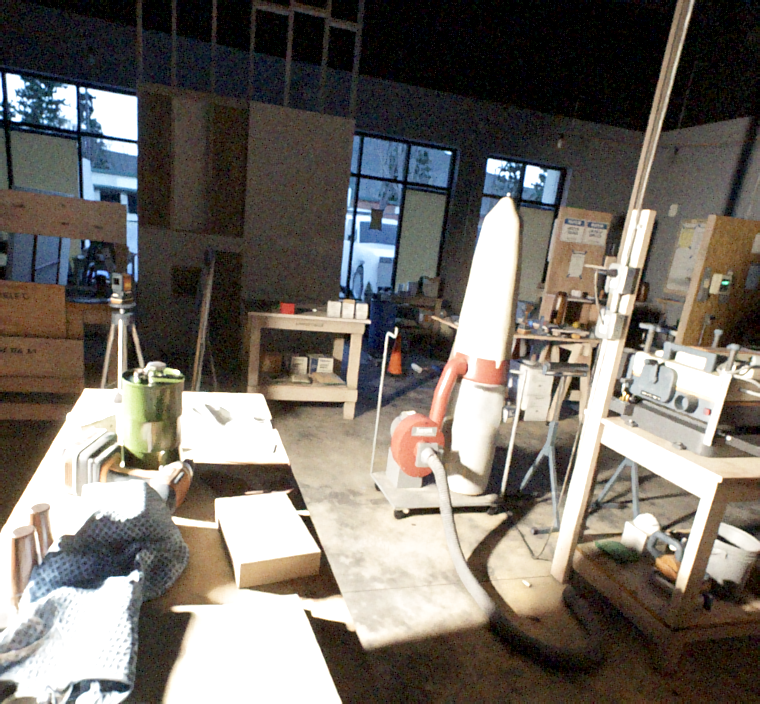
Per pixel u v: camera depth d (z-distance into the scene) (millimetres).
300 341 6103
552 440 3201
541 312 6788
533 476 3906
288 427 4275
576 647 2240
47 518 721
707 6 5385
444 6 7477
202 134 5345
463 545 2898
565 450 4512
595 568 2486
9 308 3396
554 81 8191
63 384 3573
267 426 1383
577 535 2592
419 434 3038
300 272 5883
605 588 2426
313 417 4567
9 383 3483
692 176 8173
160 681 556
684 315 6698
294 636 640
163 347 5721
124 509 788
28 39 6365
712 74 7915
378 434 4360
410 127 7816
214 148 5330
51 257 6075
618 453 4593
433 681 1976
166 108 5123
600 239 6689
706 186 7954
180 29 6733
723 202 7702
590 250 6698
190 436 1267
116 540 770
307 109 7382
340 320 4269
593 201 8940
